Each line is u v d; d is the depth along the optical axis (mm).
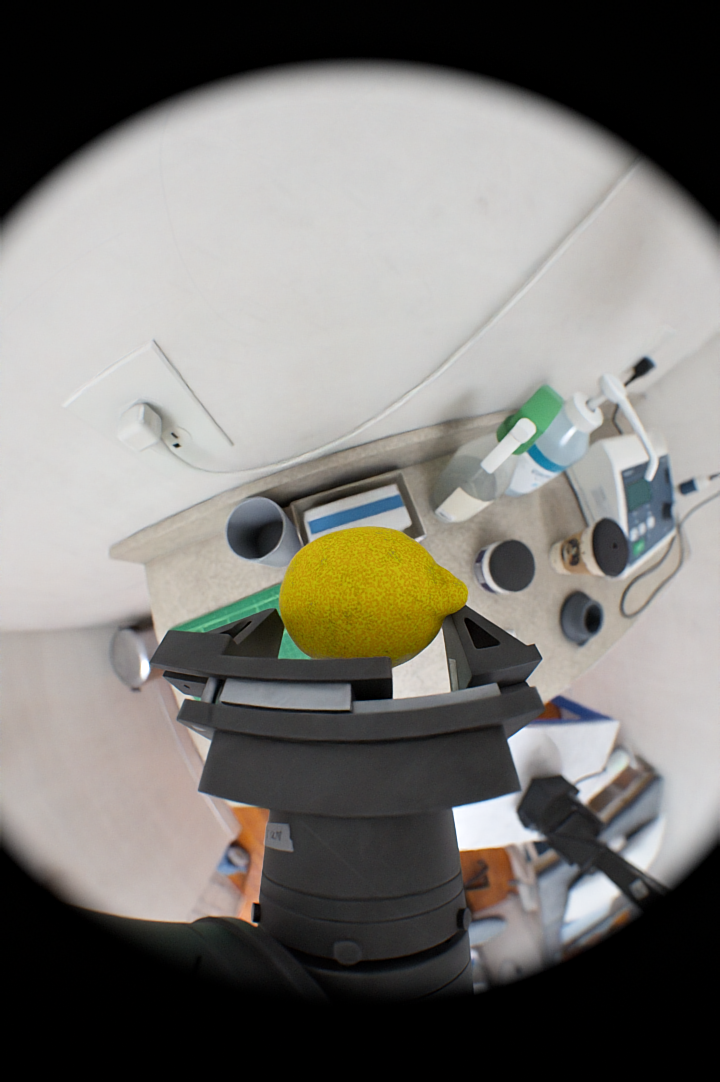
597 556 240
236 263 78
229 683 64
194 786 788
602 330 171
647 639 511
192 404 149
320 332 141
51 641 501
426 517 360
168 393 130
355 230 78
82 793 305
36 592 263
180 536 308
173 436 167
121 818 363
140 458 169
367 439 301
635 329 163
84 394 92
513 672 82
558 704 505
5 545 137
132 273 56
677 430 316
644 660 519
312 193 55
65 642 562
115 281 54
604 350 209
